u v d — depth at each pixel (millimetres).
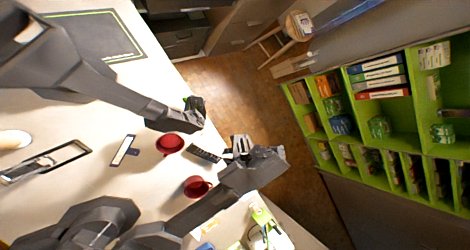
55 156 453
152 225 259
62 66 167
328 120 1691
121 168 523
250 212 756
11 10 129
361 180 1768
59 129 452
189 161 614
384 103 1427
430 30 1145
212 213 267
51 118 443
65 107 453
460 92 1039
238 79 1697
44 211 454
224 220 701
